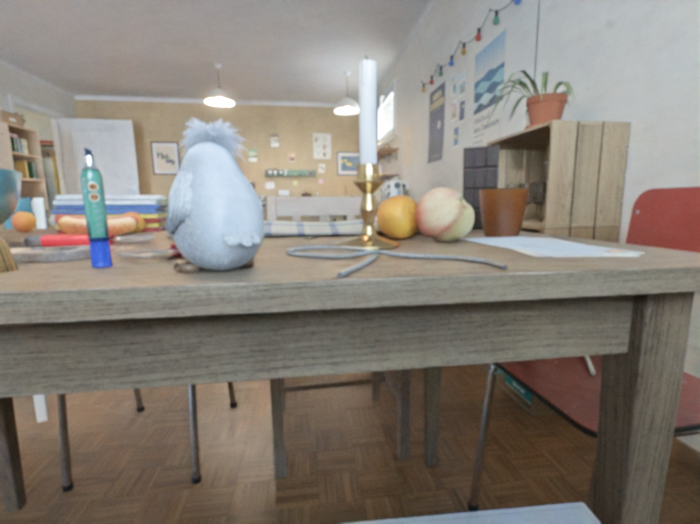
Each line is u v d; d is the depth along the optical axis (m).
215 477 1.180
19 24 3.739
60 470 1.216
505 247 0.500
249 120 6.563
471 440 1.355
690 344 1.186
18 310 0.273
